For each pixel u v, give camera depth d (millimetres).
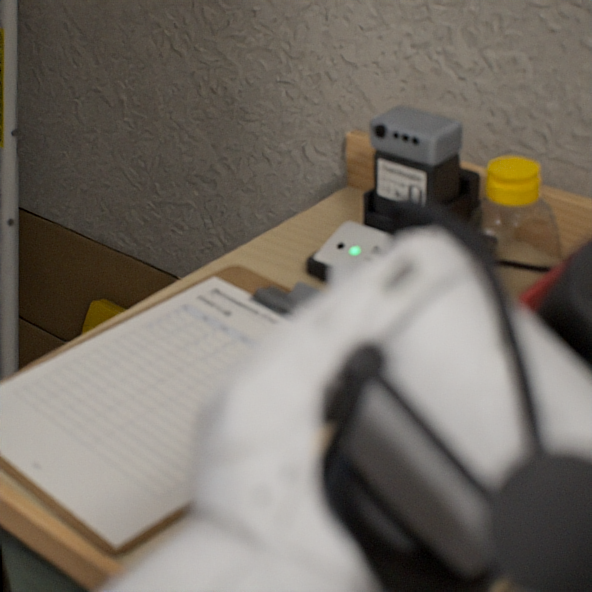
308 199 1286
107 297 1631
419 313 357
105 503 792
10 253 1592
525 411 337
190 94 1355
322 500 432
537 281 870
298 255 1091
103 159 1527
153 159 1452
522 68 1027
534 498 238
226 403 335
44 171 1639
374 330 350
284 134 1272
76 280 1672
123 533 765
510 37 1023
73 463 832
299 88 1228
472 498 348
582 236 1033
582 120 1005
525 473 240
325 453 355
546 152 1044
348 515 410
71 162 1582
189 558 314
